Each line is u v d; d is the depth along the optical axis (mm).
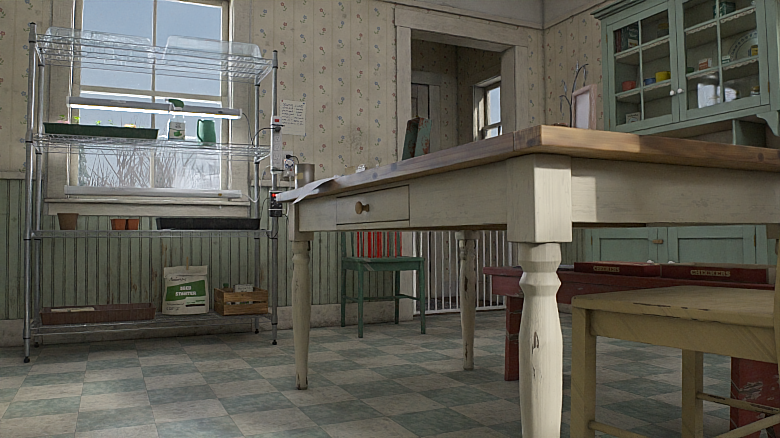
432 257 5711
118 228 2994
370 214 1647
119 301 3379
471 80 5676
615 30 3669
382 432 1764
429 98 5760
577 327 1195
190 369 2620
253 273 3709
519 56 4629
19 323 3150
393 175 1399
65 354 2936
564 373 2505
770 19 2765
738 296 1146
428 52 5819
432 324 3971
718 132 3329
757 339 904
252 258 3710
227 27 3811
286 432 1766
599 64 4211
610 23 3694
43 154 3244
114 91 3483
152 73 3421
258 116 3668
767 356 890
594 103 1464
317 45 3949
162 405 2046
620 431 1117
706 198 1199
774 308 876
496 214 1118
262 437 1720
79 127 2923
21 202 3183
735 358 1531
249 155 3631
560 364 1009
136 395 2175
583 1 4356
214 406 2039
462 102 5854
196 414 1944
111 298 3359
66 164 3277
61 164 3266
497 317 4288
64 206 3268
